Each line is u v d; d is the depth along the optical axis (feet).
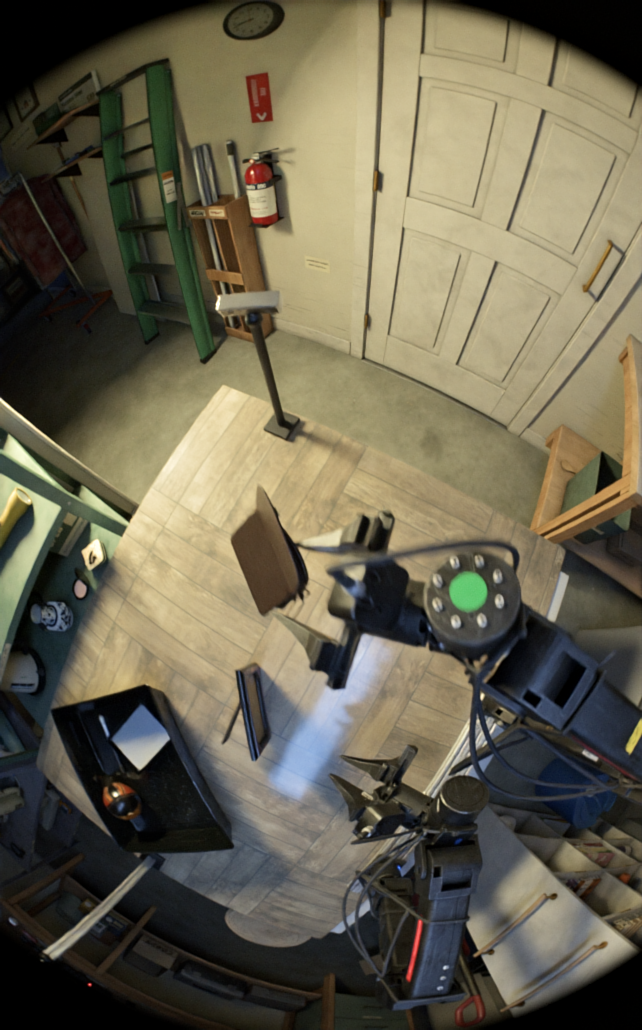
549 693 0.641
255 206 3.079
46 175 2.354
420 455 5.225
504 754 3.873
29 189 2.192
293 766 1.800
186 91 1.338
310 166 2.558
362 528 1.021
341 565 0.552
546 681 0.648
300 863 1.541
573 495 3.709
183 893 2.979
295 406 5.515
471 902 1.882
